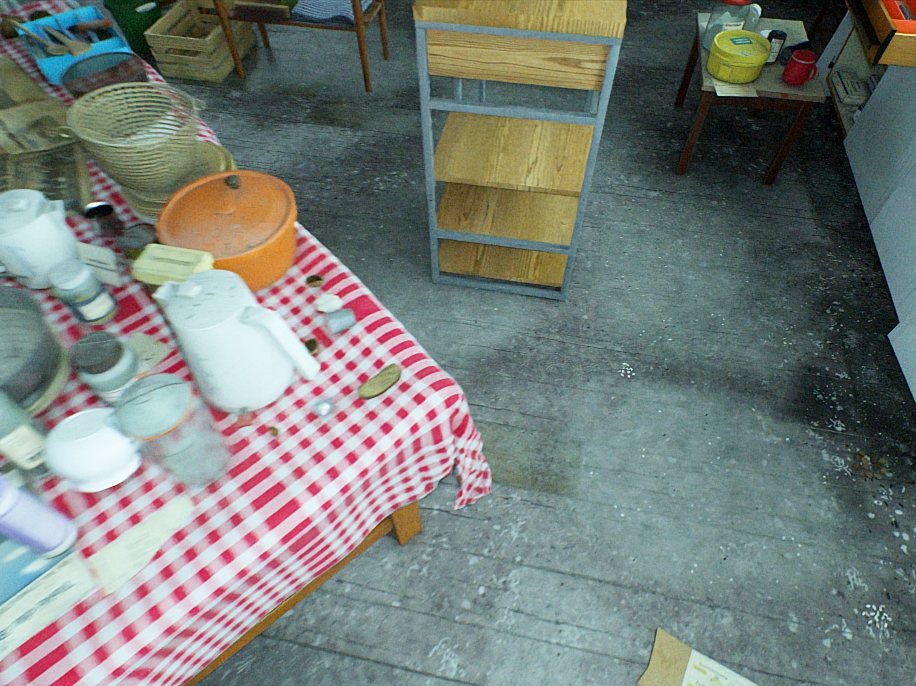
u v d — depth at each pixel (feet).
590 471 5.608
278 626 4.804
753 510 5.369
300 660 4.650
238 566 2.661
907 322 5.687
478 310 6.832
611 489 5.498
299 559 3.108
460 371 6.312
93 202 4.191
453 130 6.323
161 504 2.849
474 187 6.865
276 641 4.733
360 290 3.656
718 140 8.826
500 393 6.143
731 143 8.779
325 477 2.892
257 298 3.649
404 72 10.046
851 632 4.761
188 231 3.389
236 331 2.762
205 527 2.761
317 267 3.755
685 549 5.162
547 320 6.735
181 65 9.772
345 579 5.023
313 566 3.286
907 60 5.522
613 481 5.545
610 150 8.688
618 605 4.890
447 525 5.301
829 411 5.997
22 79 5.203
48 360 2.993
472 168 5.924
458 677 4.577
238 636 3.215
